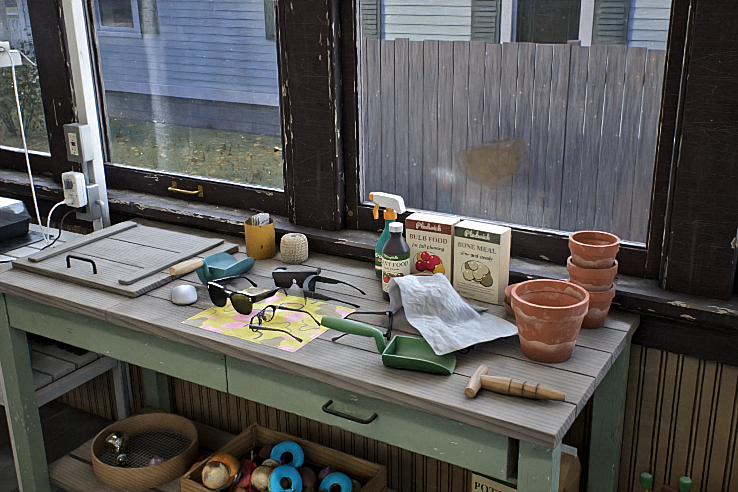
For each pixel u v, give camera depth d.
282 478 2.246
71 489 2.434
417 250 2.057
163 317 1.939
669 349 1.912
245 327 1.876
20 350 2.311
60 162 2.865
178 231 2.555
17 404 2.355
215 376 1.898
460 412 1.531
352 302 2.005
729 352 1.843
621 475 2.093
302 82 2.245
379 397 1.622
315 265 2.252
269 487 2.189
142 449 2.601
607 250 1.763
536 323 1.648
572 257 1.818
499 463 1.556
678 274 1.869
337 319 1.711
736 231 1.778
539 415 1.500
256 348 1.776
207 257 2.167
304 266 2.247
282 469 2.205
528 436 1.470
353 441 2.538
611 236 1.829
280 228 2.372
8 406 2.382
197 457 2.541
